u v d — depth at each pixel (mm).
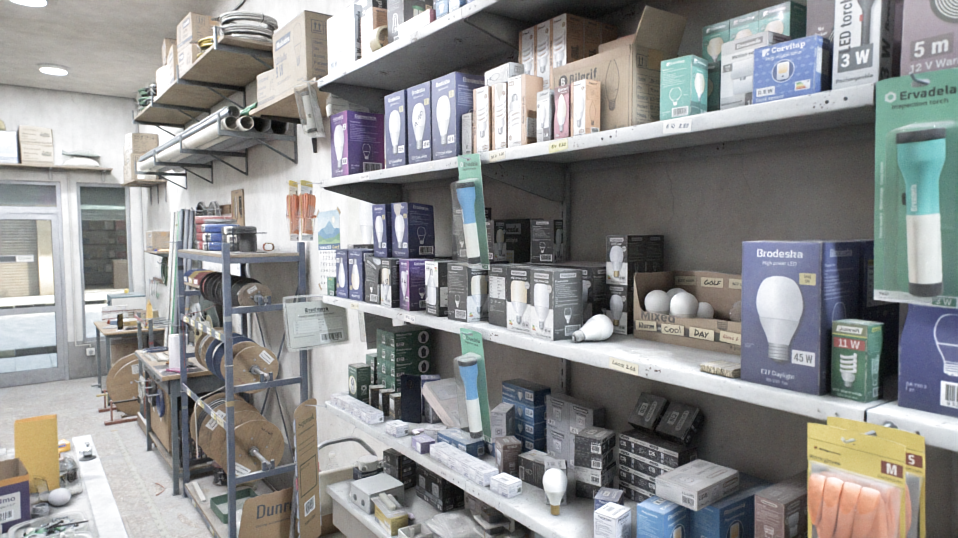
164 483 4695
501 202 2179
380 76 2413
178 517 4141
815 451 861
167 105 5144
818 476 845
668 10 1599
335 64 2418
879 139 866
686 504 1262
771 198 1400
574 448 1633
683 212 1584
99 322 7493
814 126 1252
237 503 4093
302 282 3637
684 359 1248
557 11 1707
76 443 3166
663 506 1270
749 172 1439
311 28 2697
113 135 8159
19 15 5140
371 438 3084
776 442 1414
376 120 2363
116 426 6075
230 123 3627
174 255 6010
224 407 4157
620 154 1685
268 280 4280
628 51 1312
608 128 1365
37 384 7789
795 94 985
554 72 1492
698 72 1158
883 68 923
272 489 4340
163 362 4848
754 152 1428
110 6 4908
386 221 2173
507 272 1609
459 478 1765
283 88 2929
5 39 5783
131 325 7211
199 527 3997
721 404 1520
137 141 7106
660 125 1169
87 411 6594
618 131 1250
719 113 1071
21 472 2416
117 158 8194
